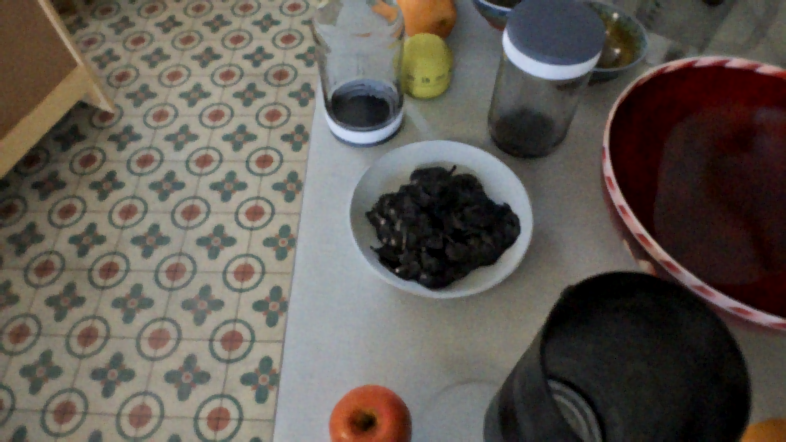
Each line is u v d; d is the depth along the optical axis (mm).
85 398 1287
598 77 567
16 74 1439
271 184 1632
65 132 1762
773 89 479
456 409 426
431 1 607
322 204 535
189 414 1266
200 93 1849
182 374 1319
